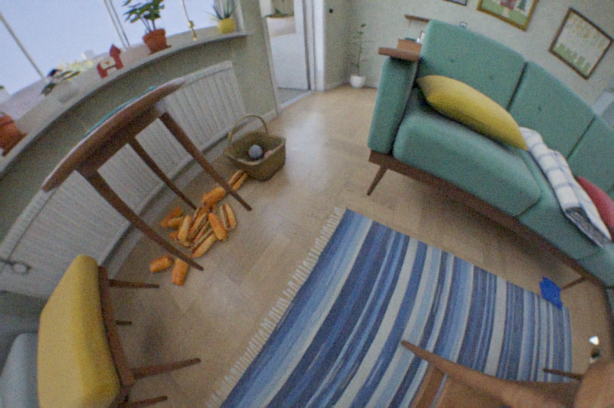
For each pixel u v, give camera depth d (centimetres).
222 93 68.5
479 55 32.1
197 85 53.4
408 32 115.7
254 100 99.3
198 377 23.8
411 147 37.6
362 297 45.4
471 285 42.5
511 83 29.8
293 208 67.6
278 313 42.5
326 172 80.9
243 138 81.6
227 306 42.3
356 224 62.2
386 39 136.6
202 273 48.5
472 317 34.8
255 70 84.8
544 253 41.0
